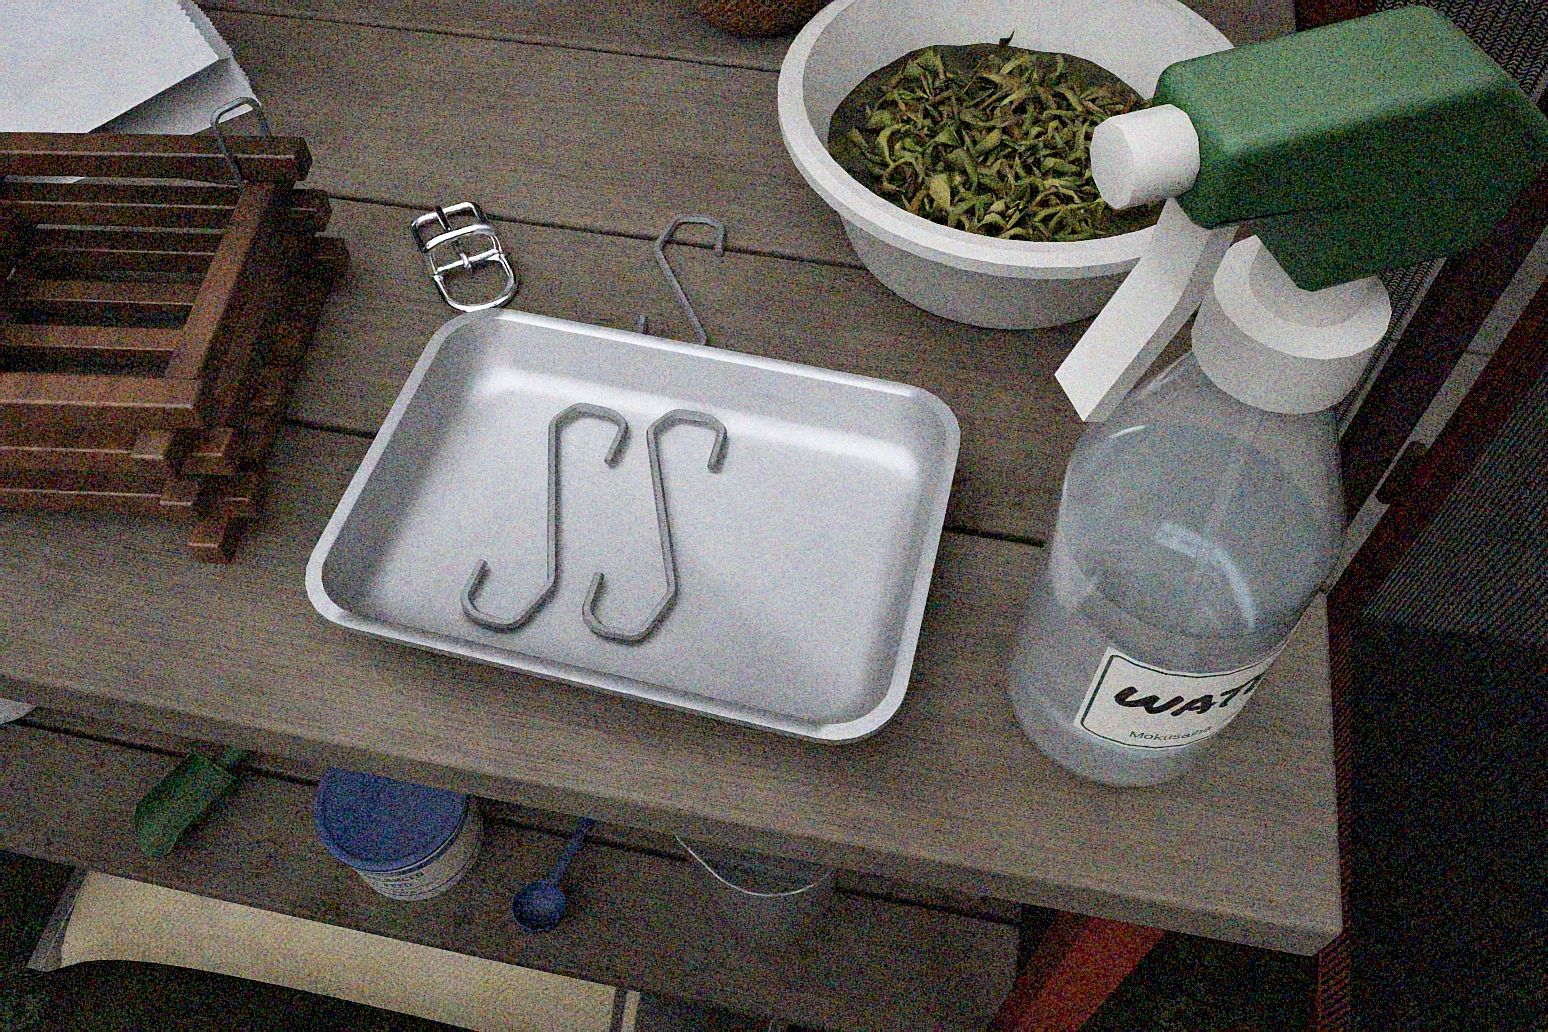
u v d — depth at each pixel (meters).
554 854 0.969
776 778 0.411
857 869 0.417
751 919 0.939
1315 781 0.408
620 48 0.637
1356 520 1.499
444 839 0.884
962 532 0.472
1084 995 0.584
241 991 1.197
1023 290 0.484
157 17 0.585
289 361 0.495
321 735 0.421
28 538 0.467
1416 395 1.098
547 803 0.426
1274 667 0.432
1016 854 0.395
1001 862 0.394
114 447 0.425
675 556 0.458
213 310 0.444
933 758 0.414
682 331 0.524
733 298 0.534
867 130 0.536
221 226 0.503
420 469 0.474
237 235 0.466
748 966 0.920
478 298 0.536
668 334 0.523
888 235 0.461
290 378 0.502
